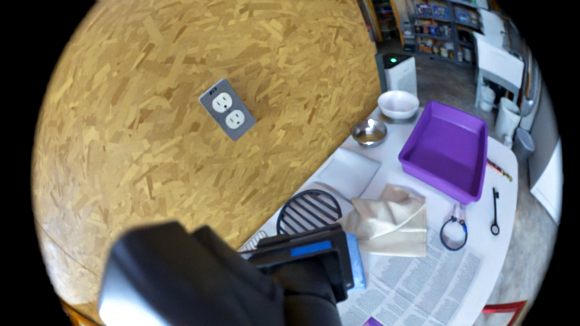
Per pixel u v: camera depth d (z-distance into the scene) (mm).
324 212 397
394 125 478
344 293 128
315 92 398
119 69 117
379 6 2831
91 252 149
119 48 93
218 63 237
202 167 313
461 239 214
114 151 172
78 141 96
